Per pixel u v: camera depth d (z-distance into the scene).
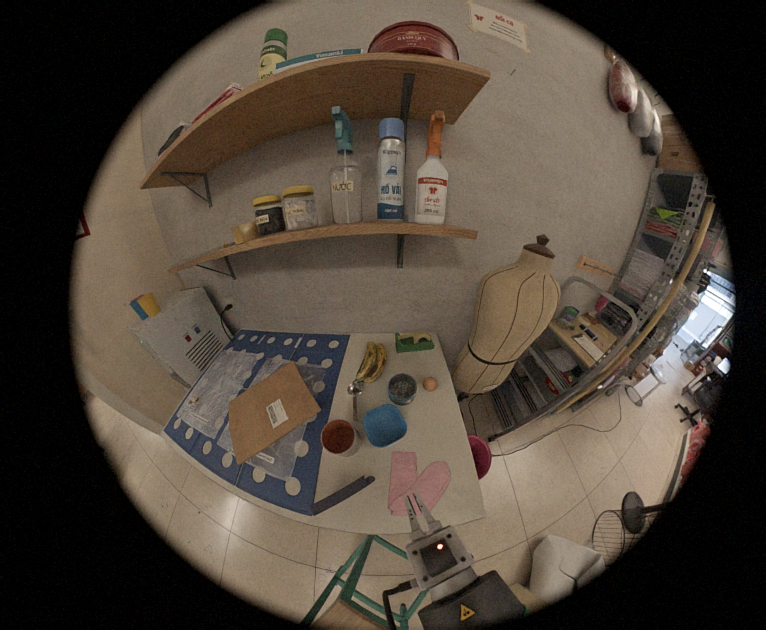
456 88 0.118
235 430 0.207
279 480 0.171
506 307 0.296
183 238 0.287
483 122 0.227
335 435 0.295
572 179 0.275
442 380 0.453
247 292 0.490
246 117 0.102
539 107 0.156
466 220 0.404
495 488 0.483
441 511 0.158
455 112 0.189
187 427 0.154
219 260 0.390
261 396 0.310
